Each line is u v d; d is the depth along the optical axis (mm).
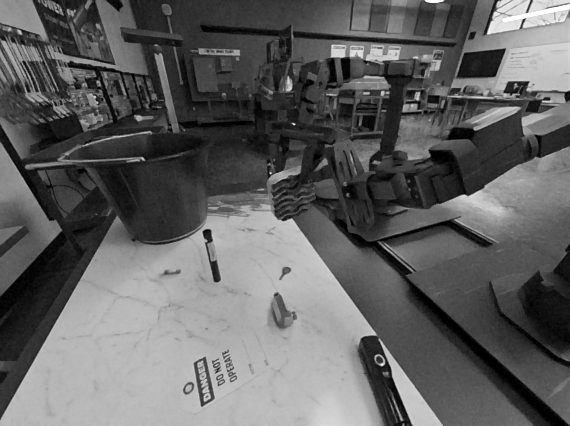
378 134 5462
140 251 624
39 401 331
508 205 2305
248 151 4129
